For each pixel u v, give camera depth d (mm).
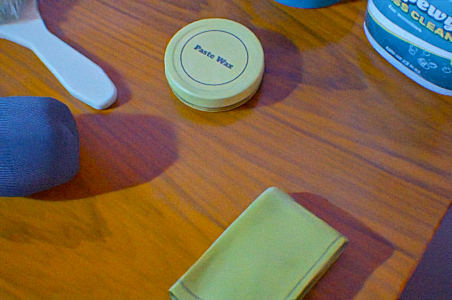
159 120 531
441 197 498
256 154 516
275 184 504
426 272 1191
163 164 513
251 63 531
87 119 532
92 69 544
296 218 465
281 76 550
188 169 511
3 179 463
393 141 520
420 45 507
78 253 480
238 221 466
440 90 532
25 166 461
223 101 519
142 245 482
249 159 514
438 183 503
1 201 500
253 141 521
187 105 537
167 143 521
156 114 534
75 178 508
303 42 565
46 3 588
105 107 533
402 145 519
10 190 474
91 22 577
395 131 524
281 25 574
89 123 530
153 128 528
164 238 485
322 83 546
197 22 549
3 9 555
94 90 534
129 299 464
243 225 465
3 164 458
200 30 546
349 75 549
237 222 465
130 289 467
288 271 449
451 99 538
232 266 453
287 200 473
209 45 539
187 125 529
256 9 582
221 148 519
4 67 556
